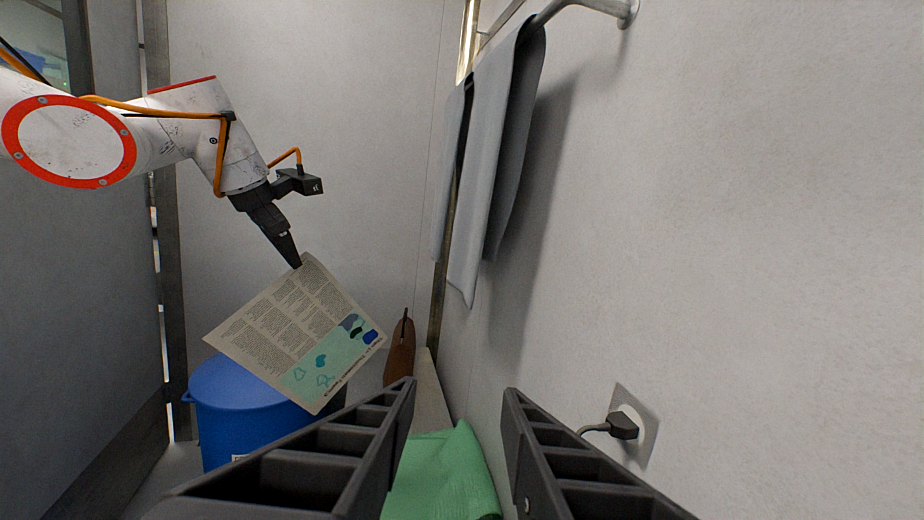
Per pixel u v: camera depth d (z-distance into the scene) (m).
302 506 0.066
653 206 0.415
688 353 0.358
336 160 1.268
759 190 0.301
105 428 0.973
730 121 0.330
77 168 0.286
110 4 0.897
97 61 0.866
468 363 1.088
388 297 1.459
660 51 0.419
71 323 0.834
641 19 0.453
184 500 0.052
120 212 0.988
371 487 0.069
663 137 0.407
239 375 1.032
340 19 1.160
